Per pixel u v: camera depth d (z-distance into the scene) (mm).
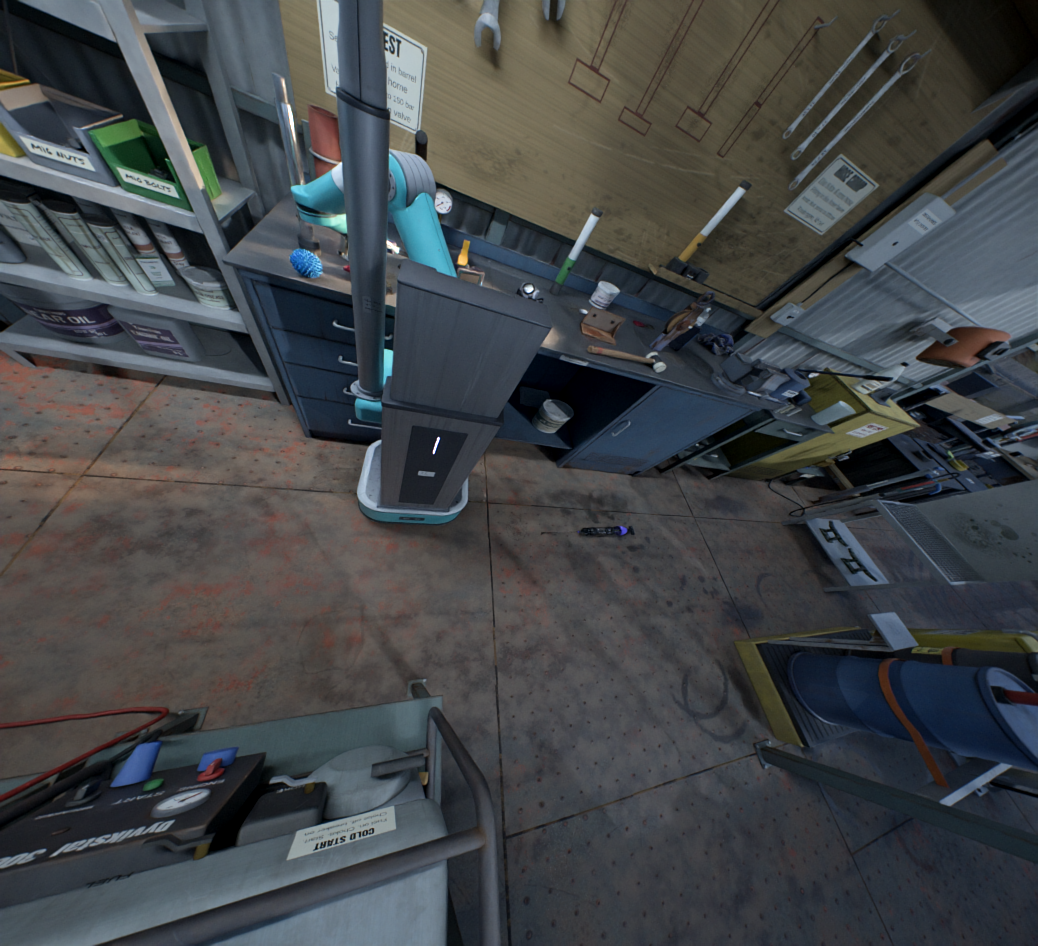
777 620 1885
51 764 762
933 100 898
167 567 1042
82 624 906
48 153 711
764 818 1249
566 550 1636
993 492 1924
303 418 1338
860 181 1067
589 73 818
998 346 1528
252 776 557
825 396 1942
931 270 1463
